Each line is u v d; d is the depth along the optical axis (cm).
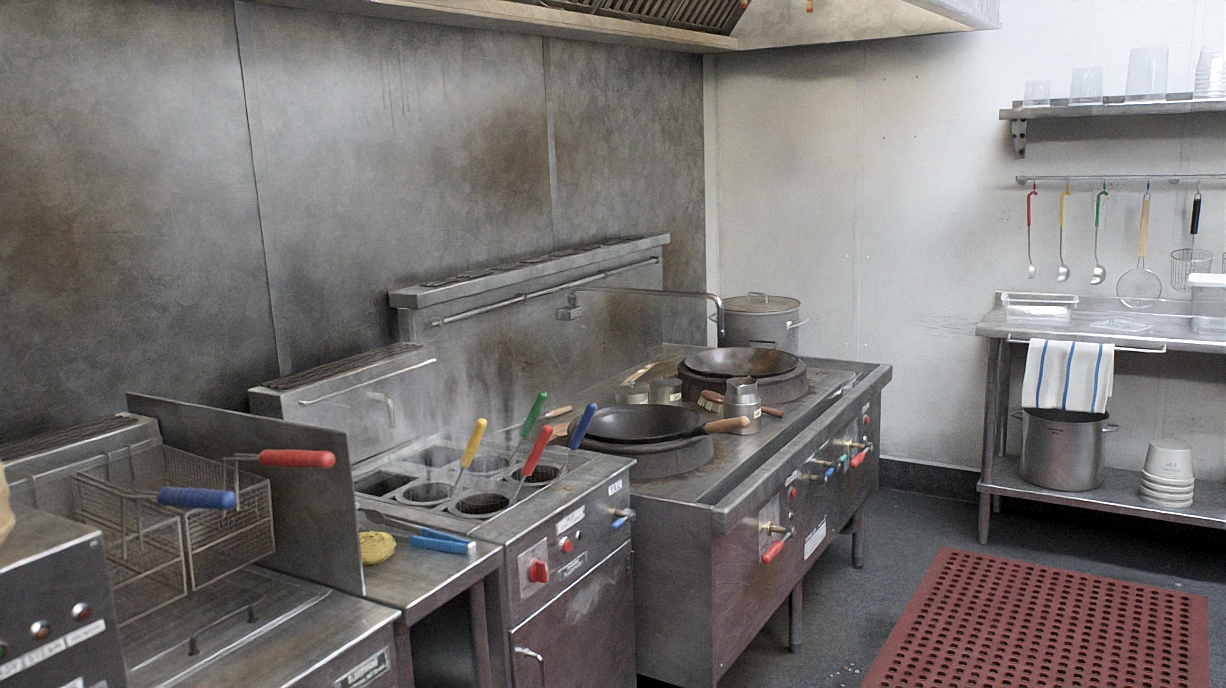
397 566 171.6
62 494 162.7
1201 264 346.7
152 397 181.6
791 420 291.8
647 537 228.1
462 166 281.6
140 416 182.8
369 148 248.6
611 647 222.5
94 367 189.1
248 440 168.3
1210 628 303.6
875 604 327.2
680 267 413.7
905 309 407.6
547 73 314.9
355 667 149.3
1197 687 271.6
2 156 171.1
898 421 419.9
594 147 344.5
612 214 359.6
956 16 304.0
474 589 179.3
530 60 306.5
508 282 285.5
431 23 265.0
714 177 437.5
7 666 107.6
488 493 208.5
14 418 176.6
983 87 372.5
